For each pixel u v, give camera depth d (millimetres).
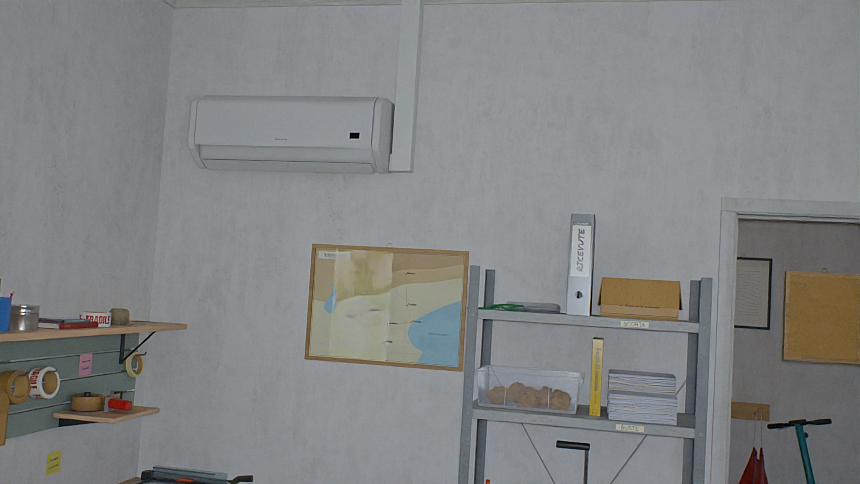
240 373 3450
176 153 3581
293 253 3438
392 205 3364
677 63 3170
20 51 2716
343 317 3368
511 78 3299
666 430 2709
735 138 3107
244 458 3421
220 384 3465
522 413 2809
